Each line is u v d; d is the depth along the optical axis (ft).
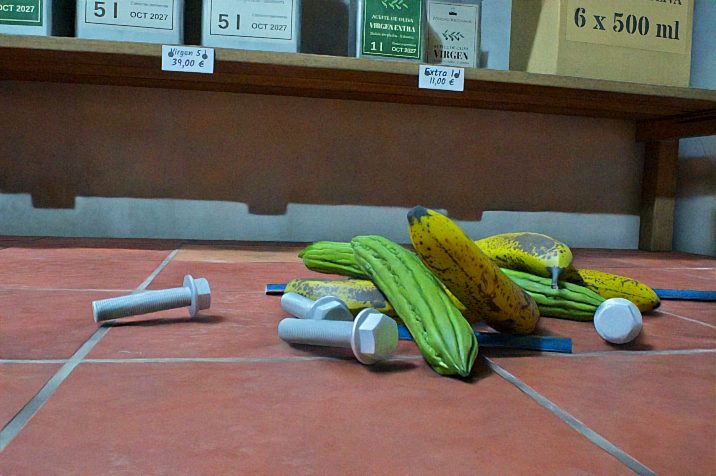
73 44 2.749
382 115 4.085
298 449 0.825
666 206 4.315
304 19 3.936
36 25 2.859
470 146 4.221
